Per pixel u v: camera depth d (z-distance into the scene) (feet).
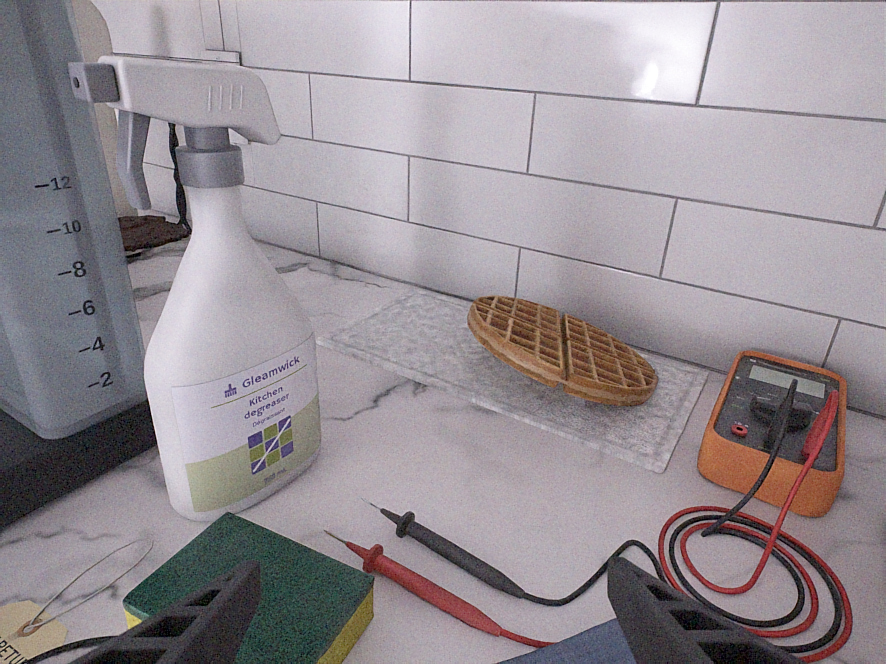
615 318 2.015
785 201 1.625
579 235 1.982
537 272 2.116
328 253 2.657
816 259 1.634
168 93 0.916
